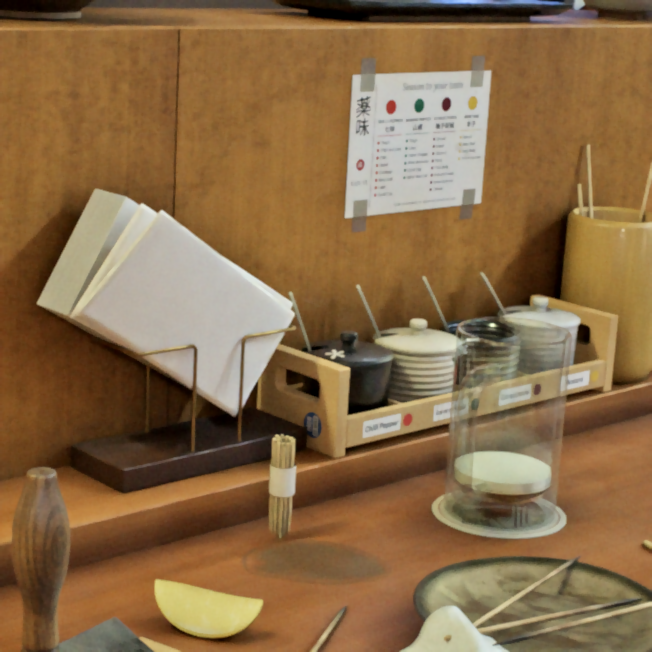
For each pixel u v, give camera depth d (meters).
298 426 1.160
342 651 0.908
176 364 1.076
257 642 0.913
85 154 1.056
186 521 1.058
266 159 1.162
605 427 1.349
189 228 1.128
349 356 1.172
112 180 1.075
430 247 1.300
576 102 1.385
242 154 1.146
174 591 0.924
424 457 1.206
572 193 1.408
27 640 0.716
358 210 1.235
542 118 1.359
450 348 1.220
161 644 0.895
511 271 1.375
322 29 1.171
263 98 1.148
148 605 0.954
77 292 1.019
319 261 1.220
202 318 1.070
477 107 1.300
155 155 1.094
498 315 1.343
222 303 1.076
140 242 1.005
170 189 1.109
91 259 1.024
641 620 0.939
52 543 0.701
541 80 1.348
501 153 1.334
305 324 1.224
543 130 1.363
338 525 1.097
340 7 1.241
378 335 1.236
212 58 1.109
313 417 1.156
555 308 1.359
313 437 1.159
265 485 1.100
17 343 1.052
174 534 1.054
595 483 1.209
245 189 1.155
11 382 1.056
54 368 1.076
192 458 1.089
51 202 1.046
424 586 0.951
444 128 1.279
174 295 1.045
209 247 1.045
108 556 1.020
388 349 1.204
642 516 1.146
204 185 1.129
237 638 0.917
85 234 1.039
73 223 1.061
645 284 1.359
